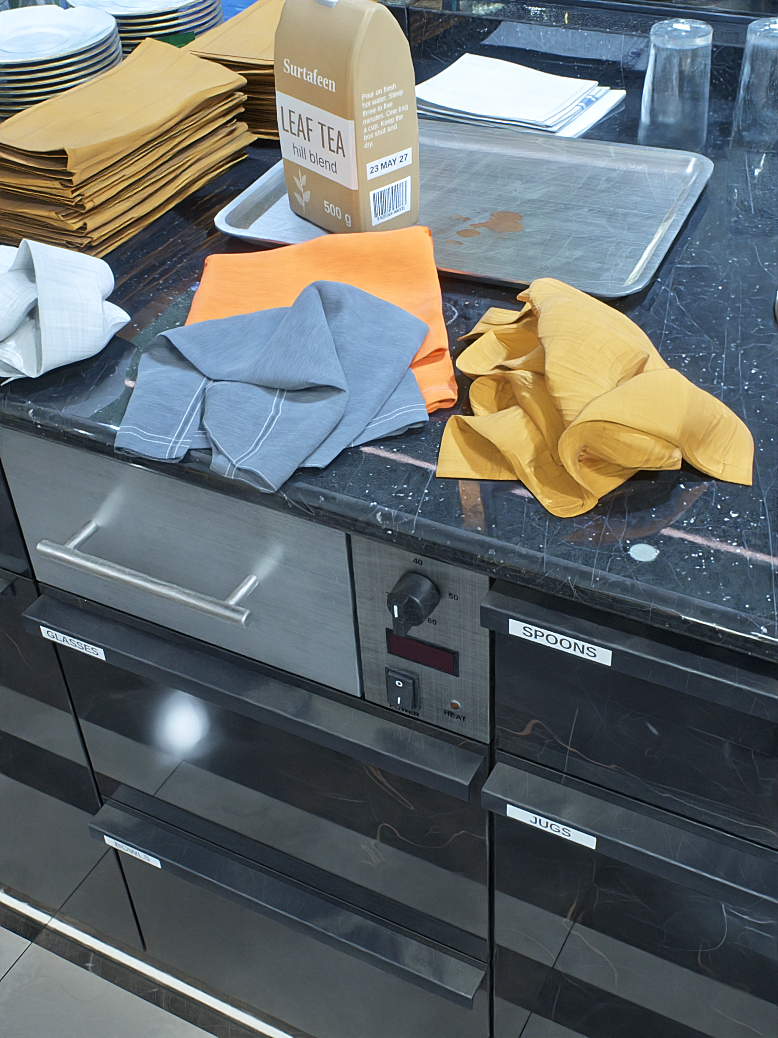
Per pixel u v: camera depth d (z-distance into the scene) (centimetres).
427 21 147.3
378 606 93.7
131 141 113.3
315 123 109.3
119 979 156.8
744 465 86.0
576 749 92.3
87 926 162.9
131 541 104.0
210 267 108.4
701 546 80.1
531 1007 116.4
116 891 145.8
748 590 76.8
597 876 100.0
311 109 108.9
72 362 98.5
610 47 138.8
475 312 104.2
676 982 103.2
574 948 107.4
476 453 88.5
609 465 84.9
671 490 84.7
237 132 127.7
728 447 86.3
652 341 99.3
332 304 97.2
